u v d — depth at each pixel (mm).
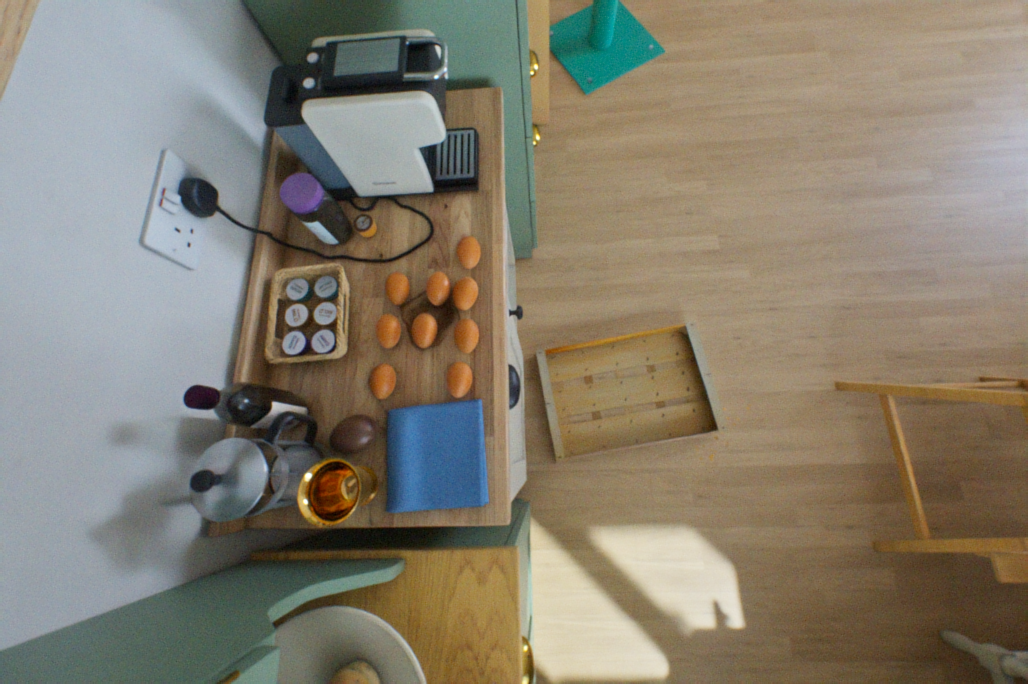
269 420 620
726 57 1967
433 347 732
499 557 671
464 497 650
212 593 523
